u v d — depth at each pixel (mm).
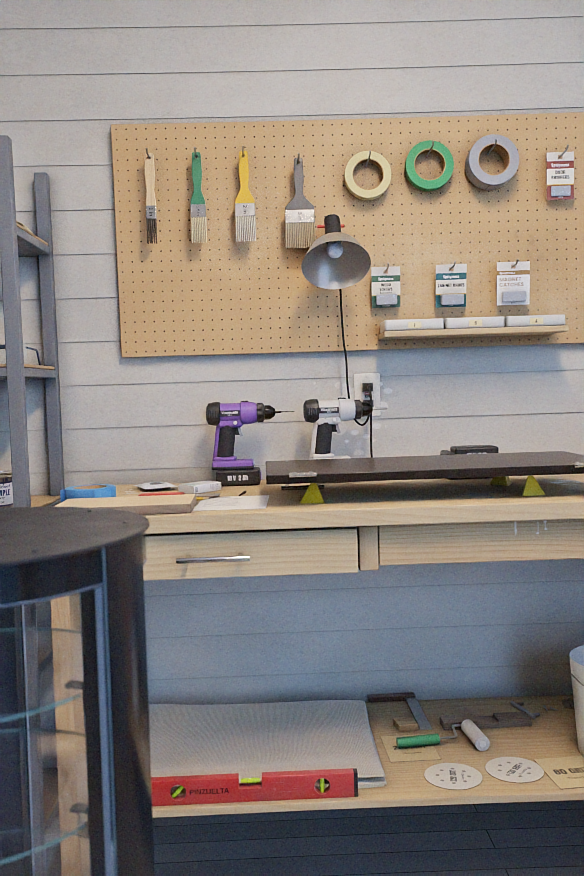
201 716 2153
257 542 1704
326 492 1962
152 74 2221
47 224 2199
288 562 1708
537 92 2247
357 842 2101
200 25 2214
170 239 2219
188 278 2226
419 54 2234
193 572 1704
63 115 2218
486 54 2238
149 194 2160
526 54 2241
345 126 2215
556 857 2015
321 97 2233
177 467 2275
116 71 2215
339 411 2146
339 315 2242
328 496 1882
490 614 2321
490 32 2237
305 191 2222
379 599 2312
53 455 2232
